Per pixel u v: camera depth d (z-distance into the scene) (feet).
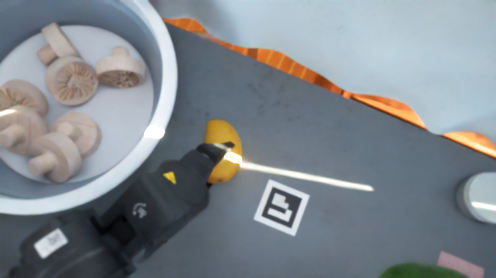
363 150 2.102
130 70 1.911
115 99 2.125
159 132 1.683
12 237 1.962
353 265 1.963
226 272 1.943
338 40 1.807
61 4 2.029
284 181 2.054
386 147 2.108
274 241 1.982
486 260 1.982
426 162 2.093
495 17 1.306
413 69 1.792
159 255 1.956
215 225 1.995
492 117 1.828
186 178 1.110
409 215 2.026
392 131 2.130
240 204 2.022
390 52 1.670
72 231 0.923
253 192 2.038
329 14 1.665
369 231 2.003
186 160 1.406
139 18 1.931
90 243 0.934
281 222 2.004
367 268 1.961
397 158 2.095
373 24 1.567
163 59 1.737
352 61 1.884
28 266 0.885
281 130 2.118
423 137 2.125
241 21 1.956
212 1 1.886
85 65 1.969
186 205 1.022
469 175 2.082
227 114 2.133
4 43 2.053
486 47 1.466
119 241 1.075
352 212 2.024
